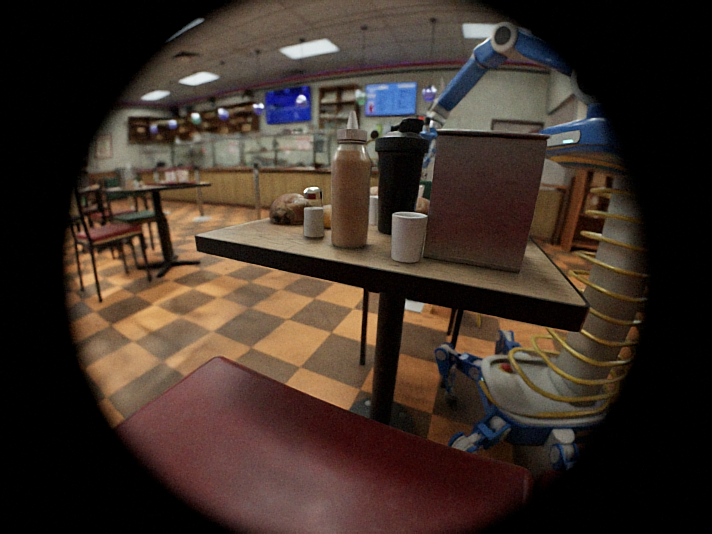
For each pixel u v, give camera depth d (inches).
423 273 12.30
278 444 15.06
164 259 87.55
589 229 133.46
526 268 13.52
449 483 12.99
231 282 79.41
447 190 13.02
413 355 50.56
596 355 23.10
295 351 50.45
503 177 11.70
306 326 58.71
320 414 17.40
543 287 11.16
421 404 39.40
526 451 30.89
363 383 43.35
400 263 13.54
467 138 11.86
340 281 13.67
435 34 157.88
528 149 10.86
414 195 18.56
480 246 13.14
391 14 137.32
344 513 11.52
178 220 171.00
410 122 17.13
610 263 21.99
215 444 14.57
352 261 13.58
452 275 12.19
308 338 54.56
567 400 22.92
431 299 11.91
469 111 206.31
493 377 30.17
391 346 28.88
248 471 13.24
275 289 76.03
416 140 16.58
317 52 196.94
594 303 23.90
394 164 17.45
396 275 12.25
